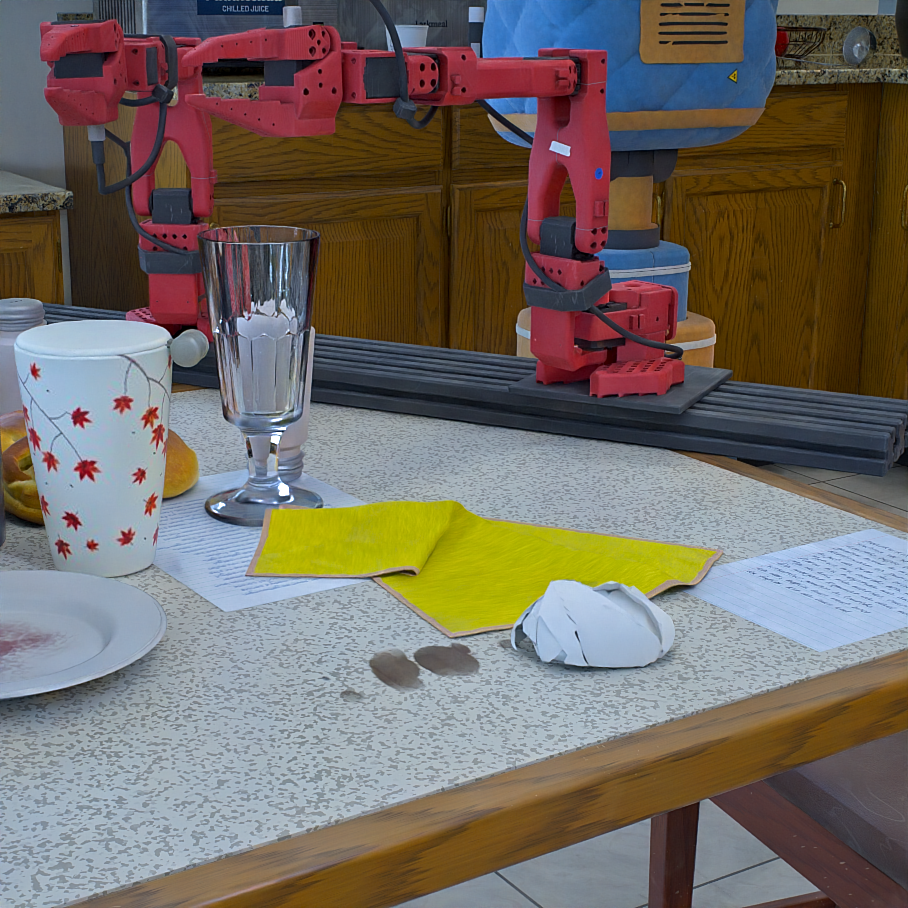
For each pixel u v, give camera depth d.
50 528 0.942
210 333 1.379
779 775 1.349
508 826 0.691
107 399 0.902
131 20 3.077
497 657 0.840
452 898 2.024
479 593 0.924
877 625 0.887
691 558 0.981
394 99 1.020
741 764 0.765
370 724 0.762
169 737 0.746
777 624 0.887
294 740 0.745
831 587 0.943
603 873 2.085
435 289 3.152
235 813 0.679
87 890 0.620
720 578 0.955
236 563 0.970
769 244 3.591
